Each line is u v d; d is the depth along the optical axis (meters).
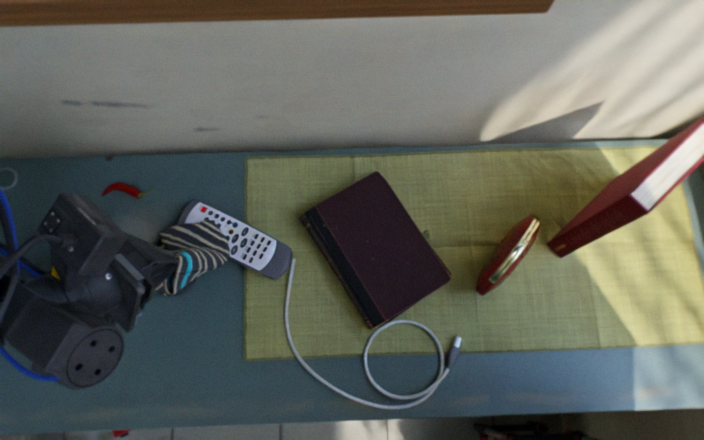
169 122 0.773
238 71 0.650
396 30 0.583
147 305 0.759
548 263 0.779
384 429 1.516
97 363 0.480
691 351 0.750
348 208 0.768
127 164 0.815
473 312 0.759
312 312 0.757
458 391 0.732
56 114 0.738
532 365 0.742
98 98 0.700
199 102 0.720
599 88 0.722
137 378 0.733
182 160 0.817
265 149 0.876
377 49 0.616
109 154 0.873
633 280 0.774
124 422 0.718
